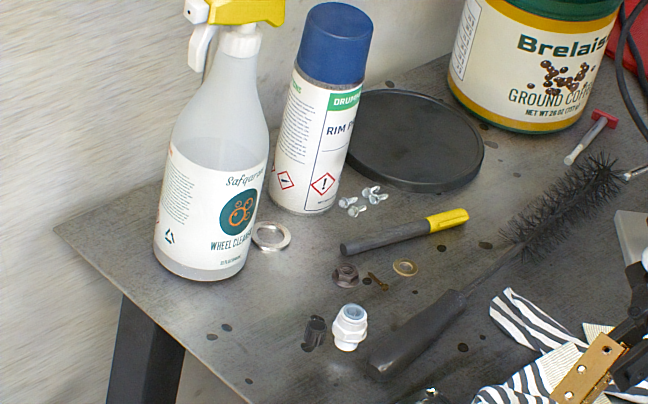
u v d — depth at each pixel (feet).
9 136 5.385
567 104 6.386
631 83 6.796
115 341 5.896
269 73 6.166
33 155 5.514
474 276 5.794
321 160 5.726
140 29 5.542
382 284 5.655
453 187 6.102
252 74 5.194
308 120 5.640
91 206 5.867
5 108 5.302
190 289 5.502
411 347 5.362
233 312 5.461
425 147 6.197
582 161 6.368
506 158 6.298
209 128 5.231
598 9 6.153
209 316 5.429
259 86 6.167
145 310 5.407
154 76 5.722
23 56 5.232
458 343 5.544
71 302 6.087
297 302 5.548
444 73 6.616
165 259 5.523
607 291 5.862
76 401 6.449
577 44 6.207
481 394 5.253
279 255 5.695
